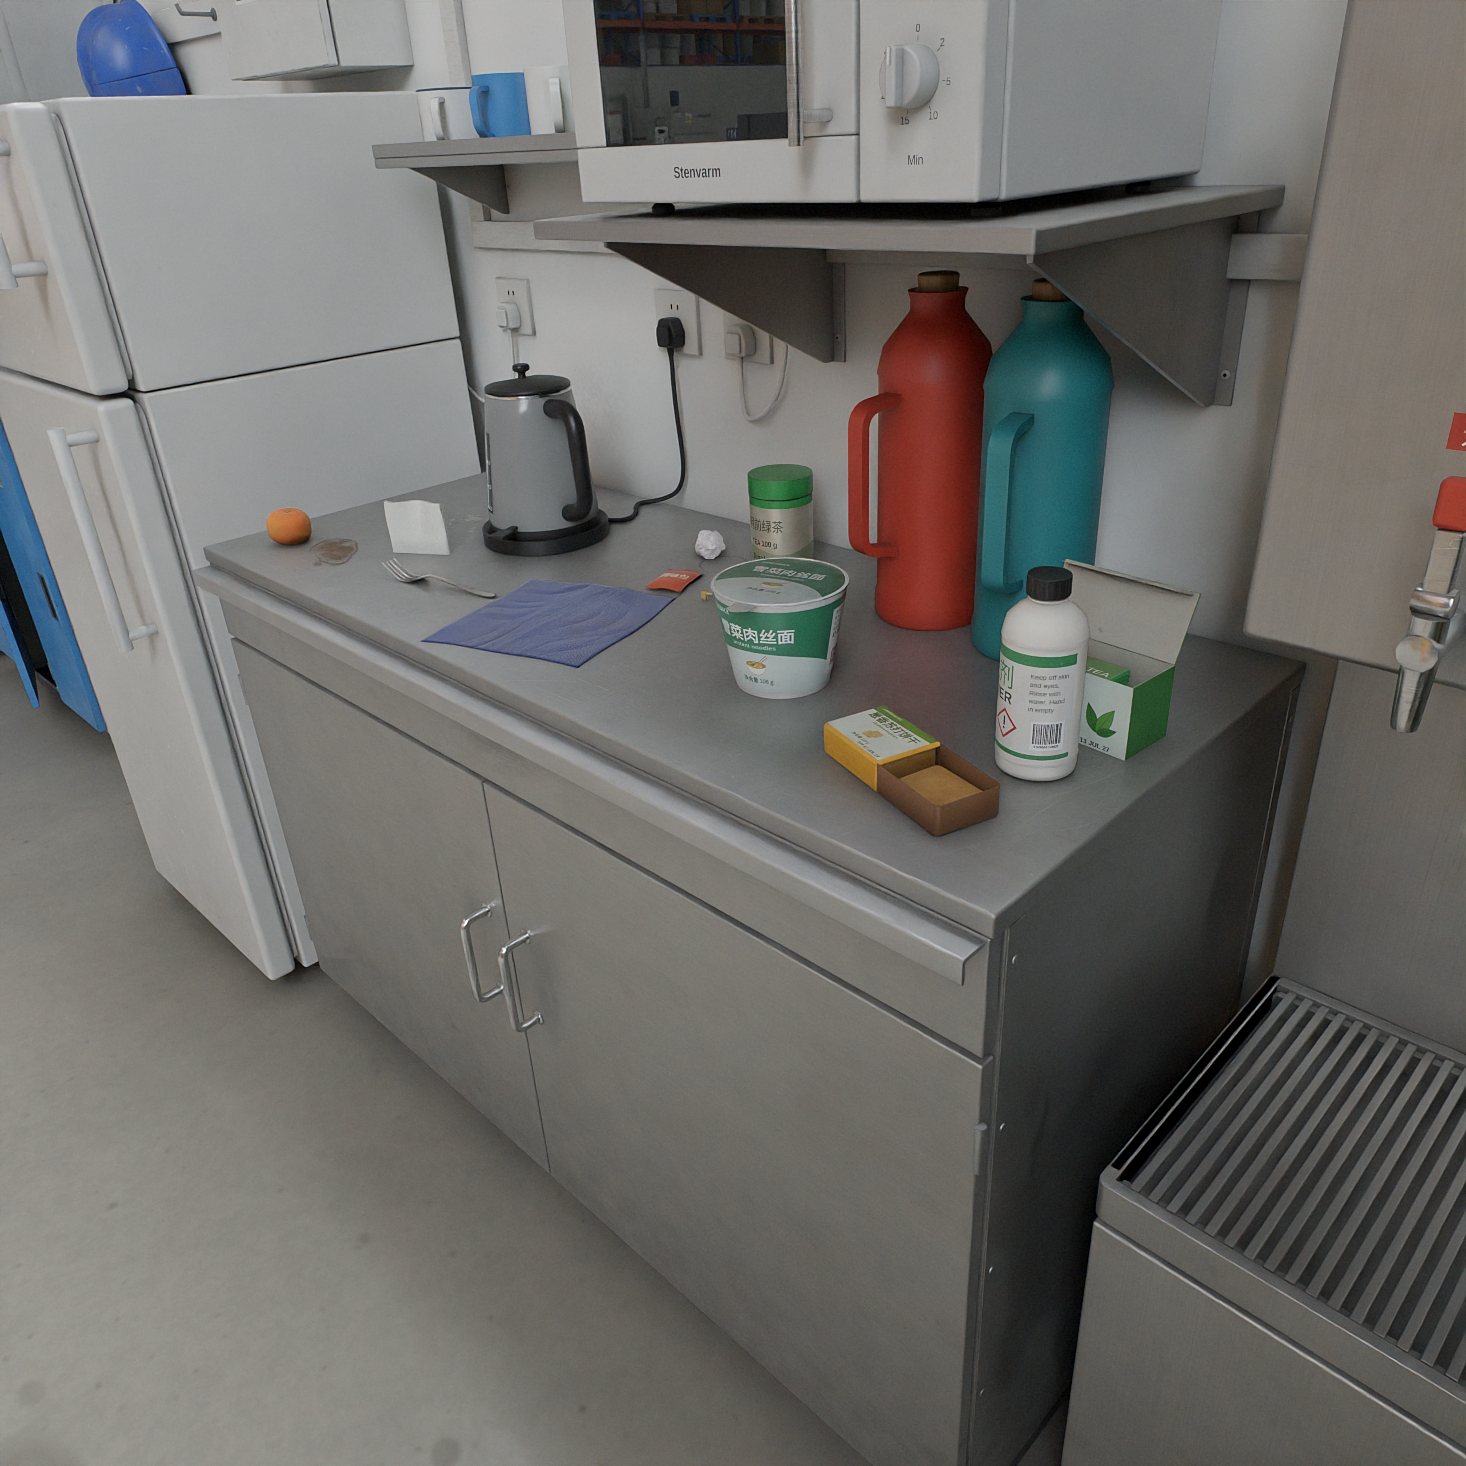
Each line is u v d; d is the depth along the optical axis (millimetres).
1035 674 936
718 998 1136
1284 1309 883
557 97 1462
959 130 820
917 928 860
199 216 1629
